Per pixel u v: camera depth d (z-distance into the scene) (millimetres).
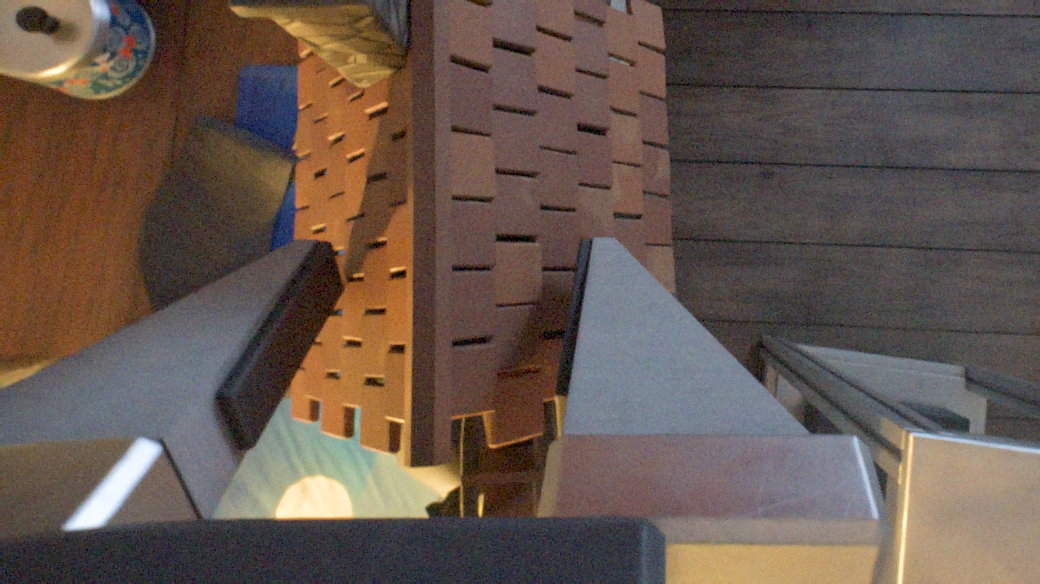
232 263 480
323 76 130
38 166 499
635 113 135
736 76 1520
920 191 1484
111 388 85
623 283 101
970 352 1448
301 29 88
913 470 532
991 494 529
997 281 1461
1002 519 527
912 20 1522
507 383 103
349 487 470
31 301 490
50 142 501
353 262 113
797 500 68
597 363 87
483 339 105
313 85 134
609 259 106
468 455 125
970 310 1457
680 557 68
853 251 1475
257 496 472
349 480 471
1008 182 1482
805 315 1464
